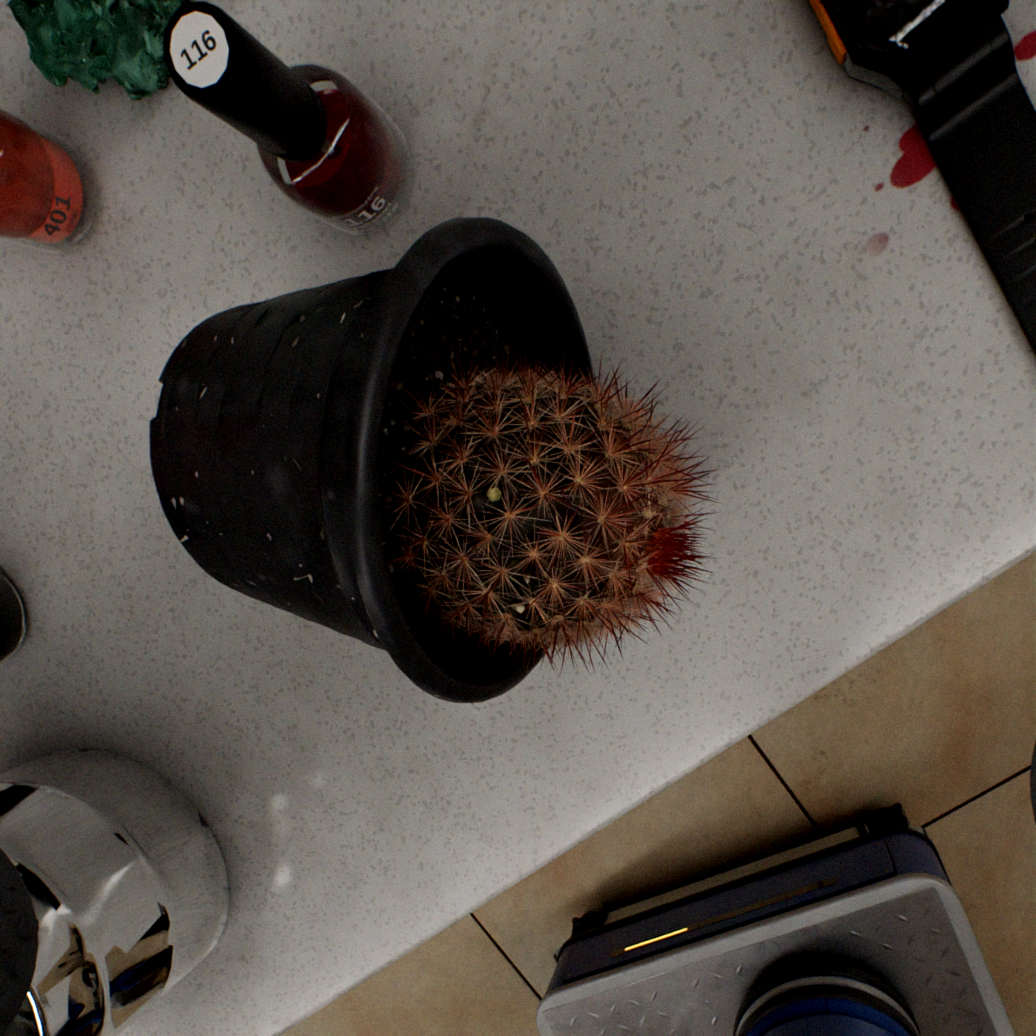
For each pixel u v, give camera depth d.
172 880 0.295
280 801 0.310
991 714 1.134
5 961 0.096
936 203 0.221
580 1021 1.067
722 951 1.004
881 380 0.236
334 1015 1.477
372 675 0.289
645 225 0.234
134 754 0.315
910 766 1.173
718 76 0.221
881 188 0.222
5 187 0.229
